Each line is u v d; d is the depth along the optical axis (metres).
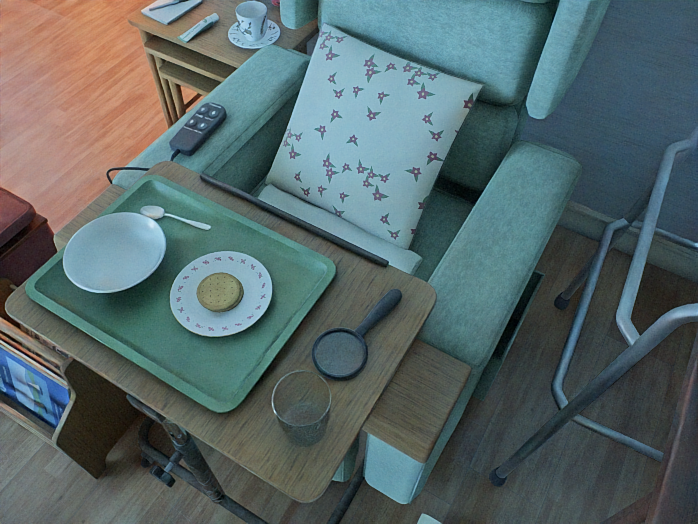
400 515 1.417
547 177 1.203
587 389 1.027
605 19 1.424
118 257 0.977
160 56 1.706
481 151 1.288
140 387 0.859
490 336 0.989
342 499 1.355
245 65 1.404
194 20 1.699
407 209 1.212
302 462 0.799
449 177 1.384
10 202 1.492
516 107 1.268
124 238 0.993
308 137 1.256
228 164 1.296
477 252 1.092
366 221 1.243
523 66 1.137
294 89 1.387
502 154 1.290
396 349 0.901
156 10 1.710
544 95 1.098
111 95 2.313
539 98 1.107
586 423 1.105
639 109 1.541
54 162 2.094
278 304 0.941
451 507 1.429
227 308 0.916
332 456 0.804
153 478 1.460
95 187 2.027
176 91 1.801
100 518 1.404
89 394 1.273
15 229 1.467
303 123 1.261
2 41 2.511
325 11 1.274
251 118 1.301
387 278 0.978
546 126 1.725
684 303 1.782
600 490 1.457
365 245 1.252
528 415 1.568
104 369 0.875
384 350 0.900
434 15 1.150
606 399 1.598
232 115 1.299
